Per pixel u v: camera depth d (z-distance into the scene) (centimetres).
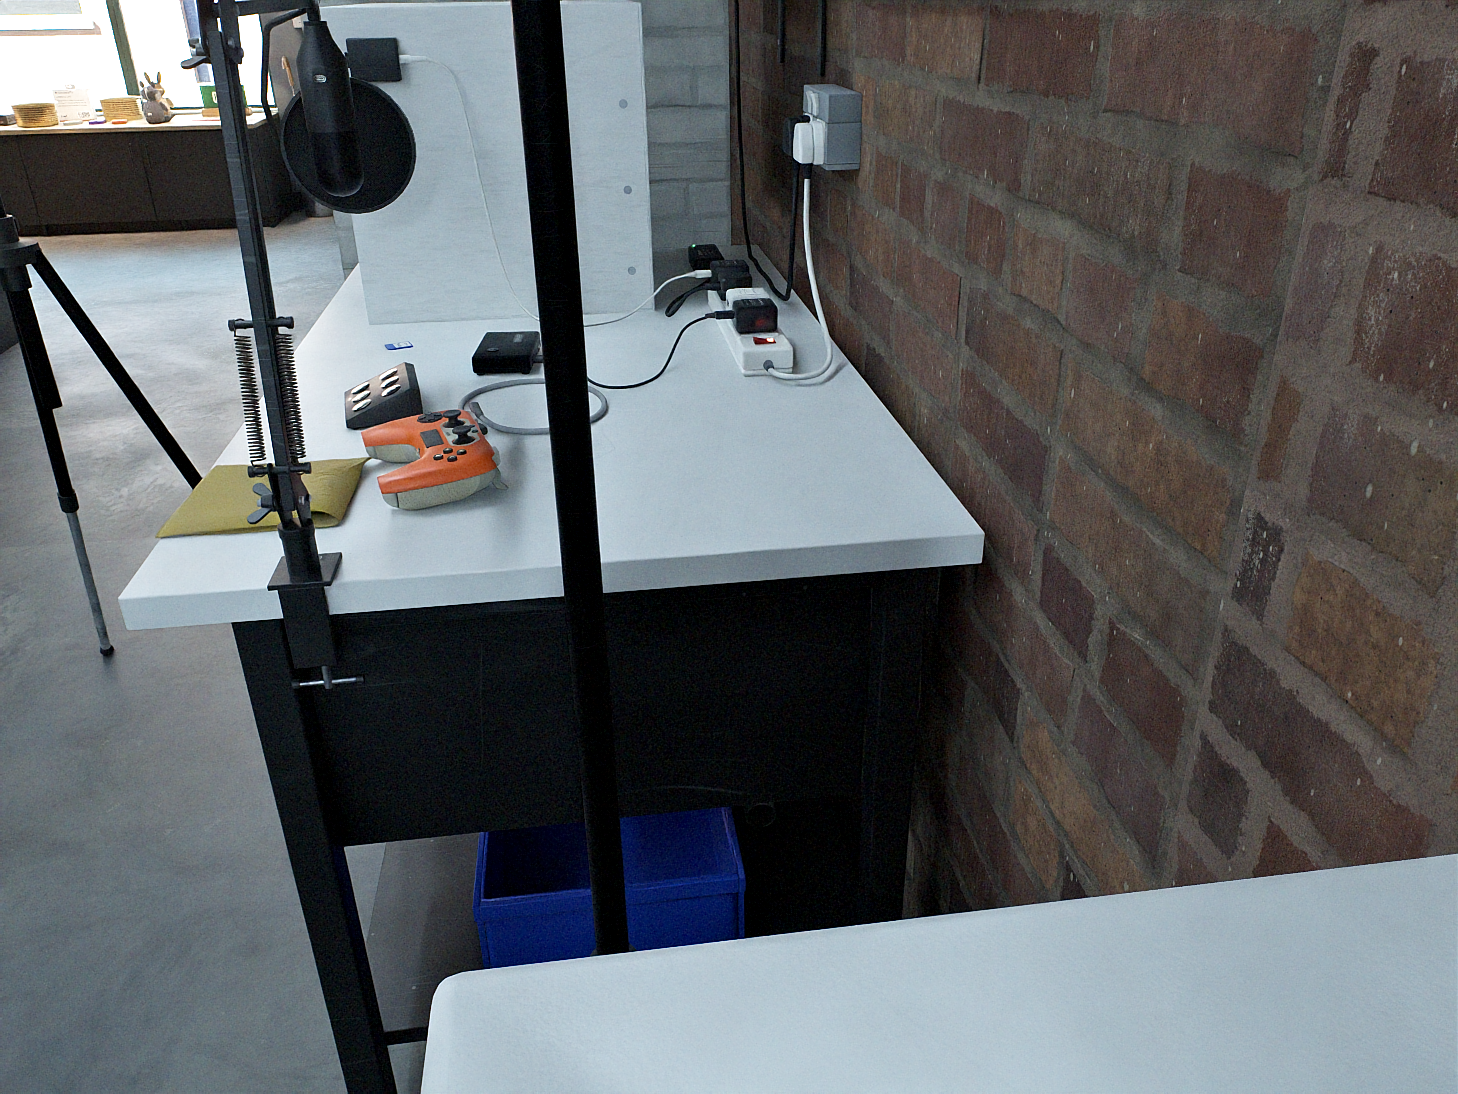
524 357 133.0
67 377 381.5
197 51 77.4
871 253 132.6
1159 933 18.6
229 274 518.1
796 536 94.0
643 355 140.8
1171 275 66.2
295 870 103.9
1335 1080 16.1
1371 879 19.6
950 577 111.9
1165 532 69.1
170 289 493.2
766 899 136.9
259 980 147.8
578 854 143.6
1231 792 63.7
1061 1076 16.2
